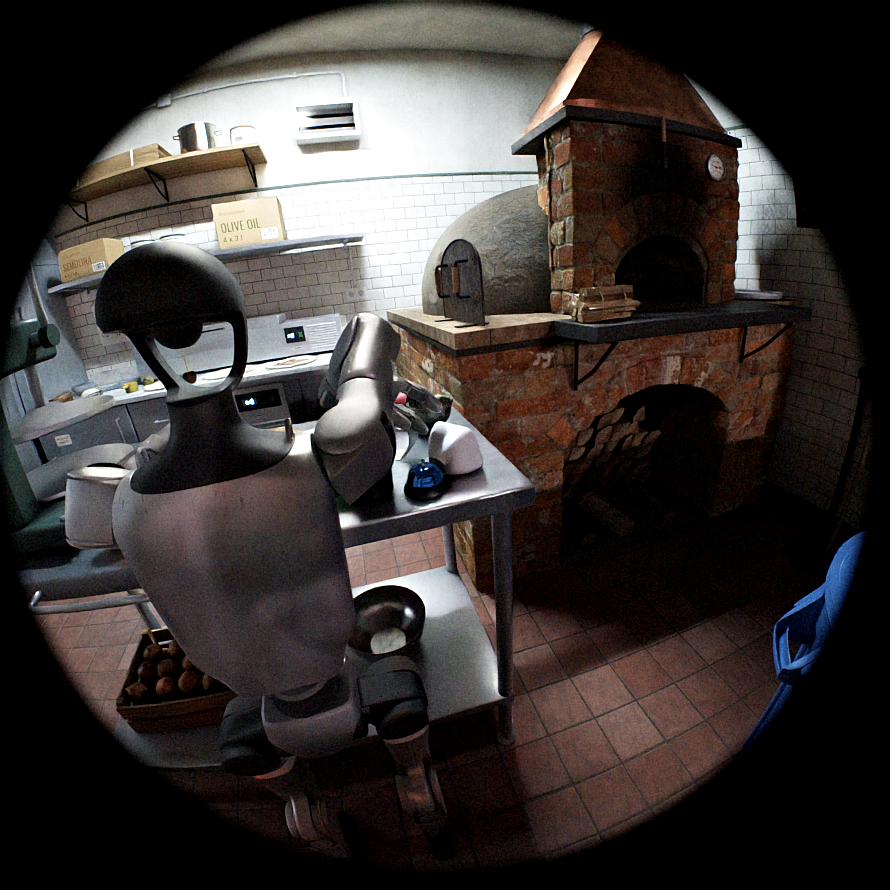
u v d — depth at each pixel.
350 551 1.987
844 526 1.516
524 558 1.649
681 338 1.453
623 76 1.099
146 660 1.001
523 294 1.553
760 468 1.874
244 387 2.094
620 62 1.088
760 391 1.678
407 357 2.376
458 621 1.205
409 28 1.986
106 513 0.320
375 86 2.309
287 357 2.505
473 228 1.689
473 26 2.004
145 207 2.233
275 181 2.388
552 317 1.370
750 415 1.706
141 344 0.334
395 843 0.813
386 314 2.870
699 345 1.492
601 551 1.764
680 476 2.053
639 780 0.884
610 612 1.453
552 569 1.719
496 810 0.877
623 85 1.108
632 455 2.167
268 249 2.337
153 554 0.313
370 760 1.035
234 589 0.346
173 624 0.347
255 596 0.355
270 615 0.370
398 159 2.517
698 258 1.413
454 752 1.040
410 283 2.831
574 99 1.105
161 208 2.258
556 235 1.341
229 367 2.408
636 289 1.835
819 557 1.451
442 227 2.744
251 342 2.323
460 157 2.602
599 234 1.266
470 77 2.411
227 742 0.482
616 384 1.458
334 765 1.024
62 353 2.200
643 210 1.267
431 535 2.046
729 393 1.615
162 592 0.329
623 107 1.128
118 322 0.253
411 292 2.855
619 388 1.468
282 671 0.406
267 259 2.543
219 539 0.325
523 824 0.832
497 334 1.255
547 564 1.704
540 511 1.581
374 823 0.866
